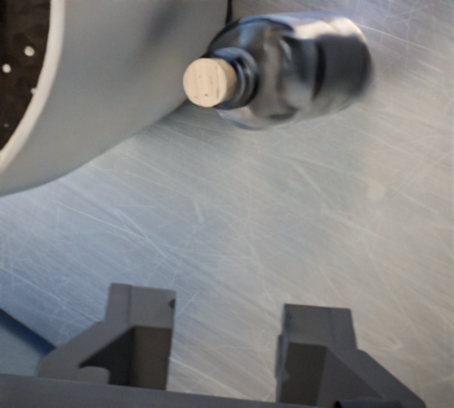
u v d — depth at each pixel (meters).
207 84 0.383
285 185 0.486
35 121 0.375
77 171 0.533
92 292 0.536
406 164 0.461
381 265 0.470
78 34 0.374
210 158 0.501
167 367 0.256
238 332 0.503
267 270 0.493
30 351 0.562
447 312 0.459
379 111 0.464
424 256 0.461
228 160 0.497
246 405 0.217
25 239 0.550
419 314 0.464
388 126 0.463
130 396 0.215
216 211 0.502
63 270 0.542
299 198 0.483
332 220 0.477
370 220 0.470
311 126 0.478
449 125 0.451
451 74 0.449
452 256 0.456
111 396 0.214
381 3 0.459
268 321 0.496
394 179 0.464
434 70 0.452
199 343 0.512
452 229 0.455
